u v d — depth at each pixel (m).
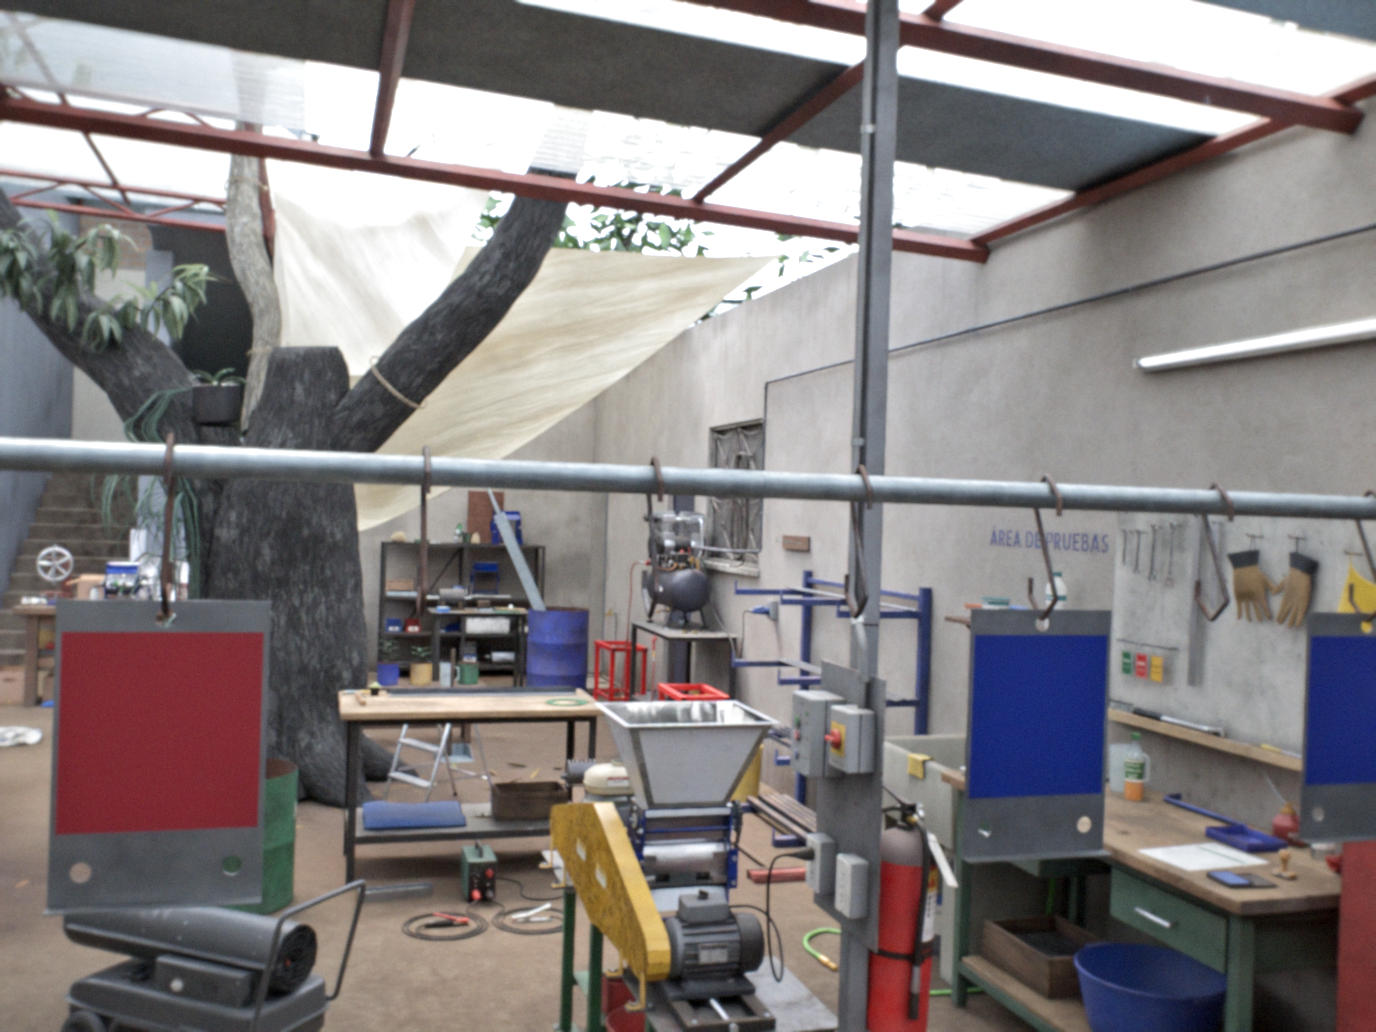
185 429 7.763
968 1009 4.654
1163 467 4.559
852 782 2.749
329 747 7.524
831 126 4.467
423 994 4.626
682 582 9.202
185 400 7.859
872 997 2.768
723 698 8.204
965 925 4.663
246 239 8.451
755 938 3.065
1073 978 4.284
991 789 1.286
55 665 1.031
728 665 9.223
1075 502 1.298
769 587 8.447
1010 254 5.619
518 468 1.129
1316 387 3.872
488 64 4.103
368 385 7.677
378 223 8.189
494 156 7.472
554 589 13.812
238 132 4.856
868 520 2.757
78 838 1.038
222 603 1.067
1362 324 3.619
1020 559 5.462
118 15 3.920
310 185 10.399
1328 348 3.831
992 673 1.284
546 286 8.558
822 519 7.603
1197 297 4.411
